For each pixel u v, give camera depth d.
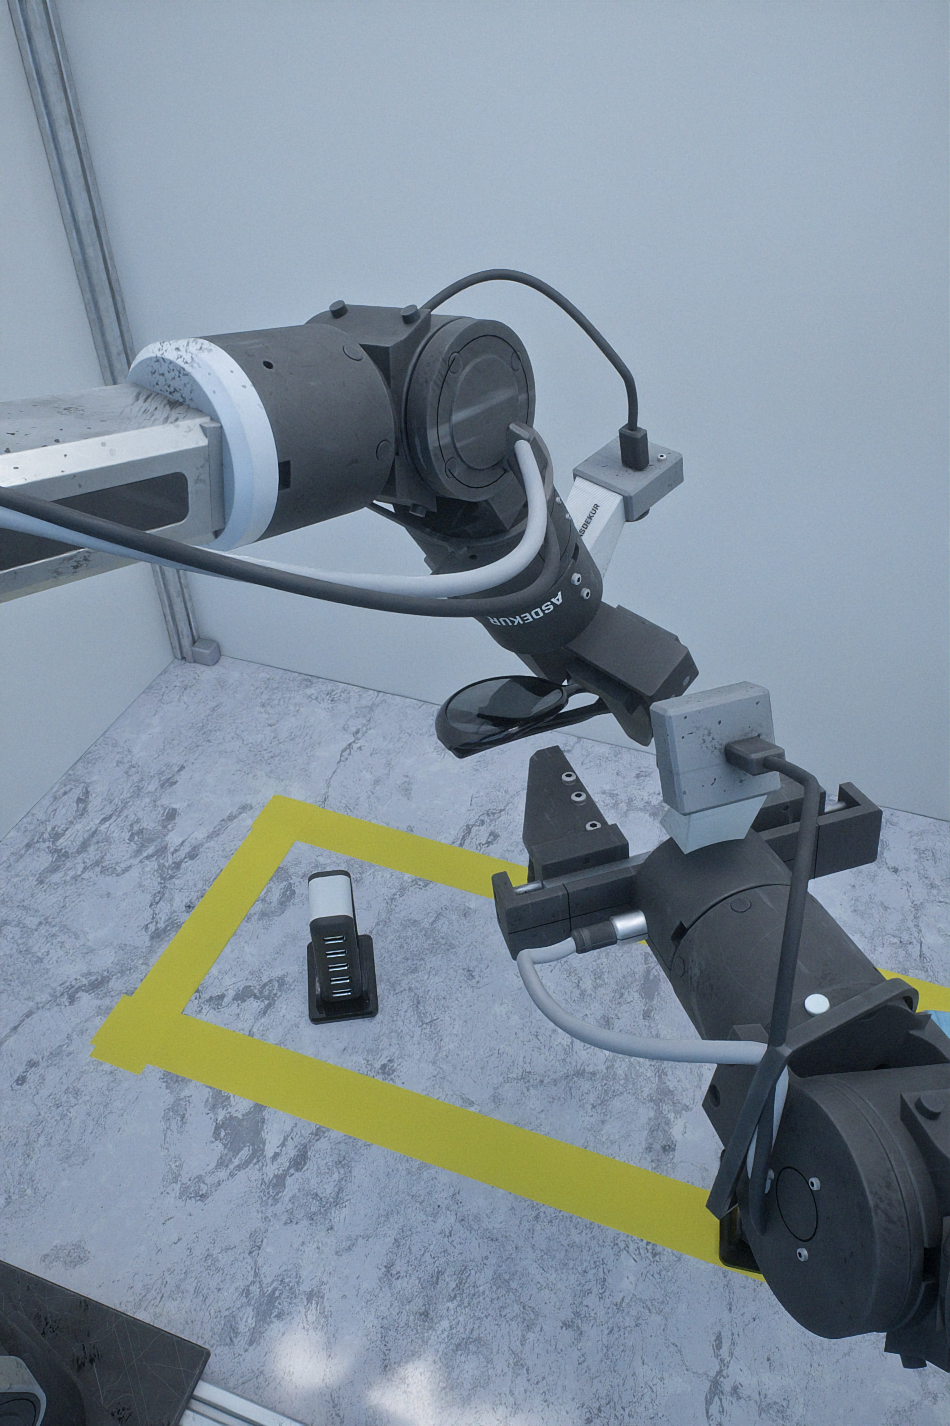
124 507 0.231
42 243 0.629
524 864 0.704
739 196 0.520
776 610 0.673
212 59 0.564
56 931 0.656
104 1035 0.596
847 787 0.372
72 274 0.660
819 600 0.657
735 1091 0.262
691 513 0.647
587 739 0.809
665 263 0.554
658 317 0.574
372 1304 0.484
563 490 0.668
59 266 0.648
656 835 0.727
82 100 0.605
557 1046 0.593
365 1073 0.579
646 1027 0.604
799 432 0.590
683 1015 0.611
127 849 0.712
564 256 0.570
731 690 0.307
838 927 0.299
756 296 0.549
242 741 0.803
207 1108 0.562
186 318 0.680
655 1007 0.615
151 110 0.595
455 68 0.526
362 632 0.816
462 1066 0.583
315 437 0.261
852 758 0.732
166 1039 0.595
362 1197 0.524
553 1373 0.462
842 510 0.612
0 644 0.672
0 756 0.697
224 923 0.662
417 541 0.362
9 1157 0.539
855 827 0.360
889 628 0.653
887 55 0.463
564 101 0.519
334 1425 0.446
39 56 0.577
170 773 0.774
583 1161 0.540
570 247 0.565
